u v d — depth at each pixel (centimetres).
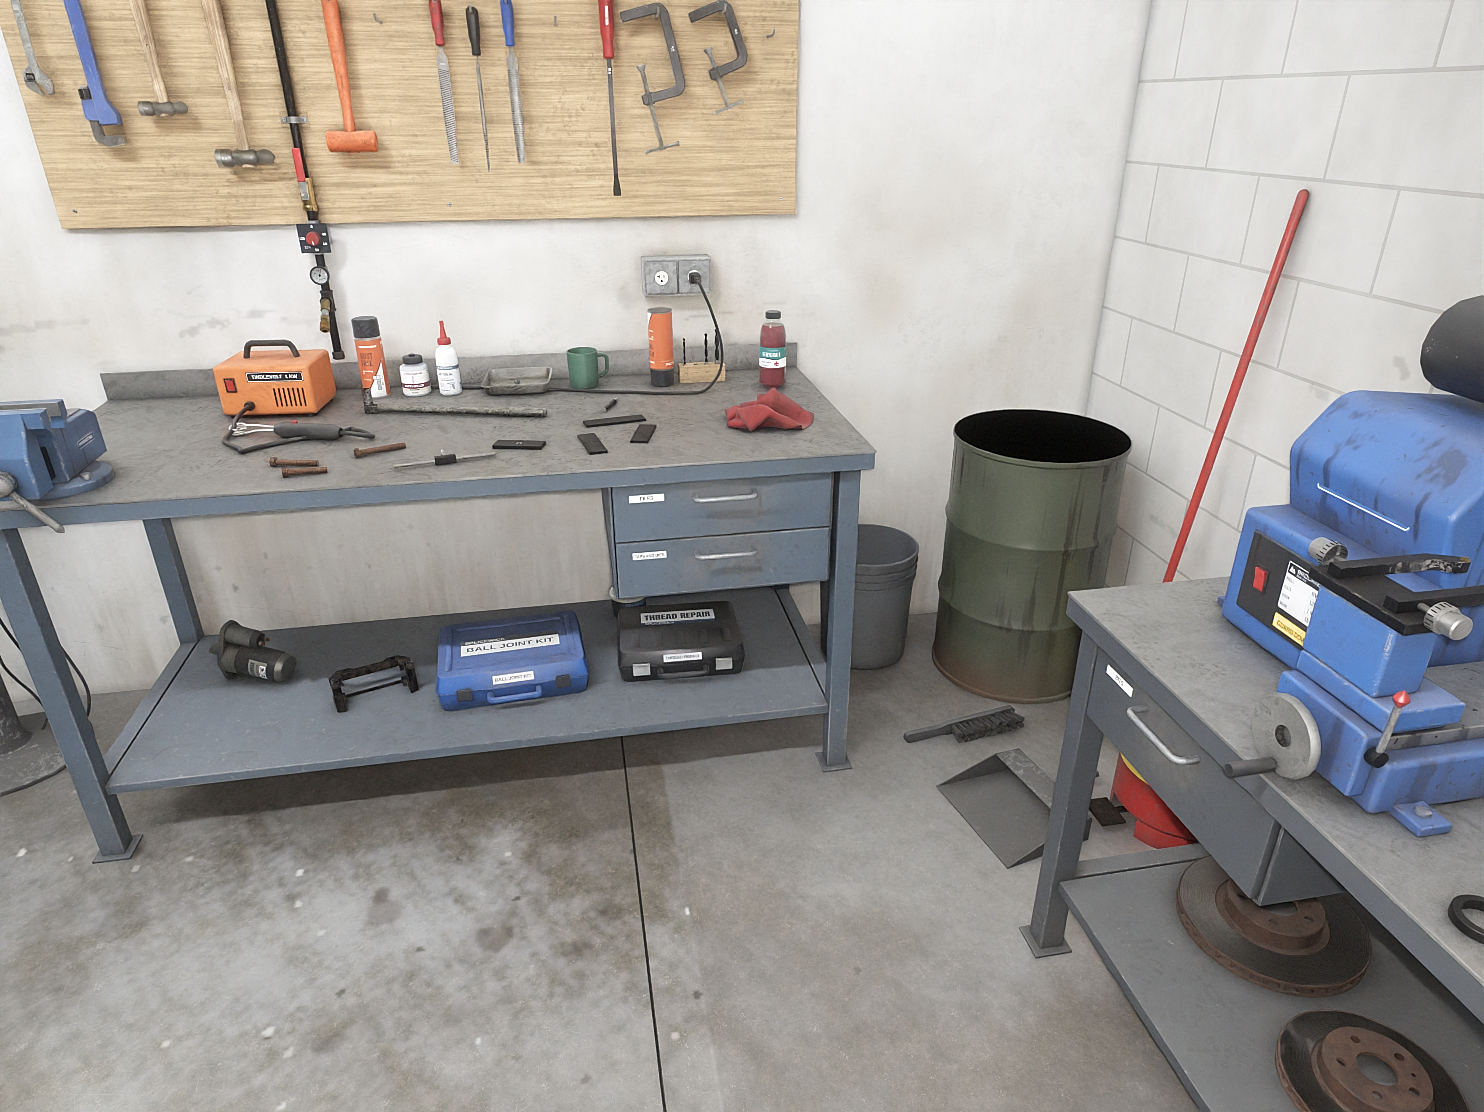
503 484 194.8
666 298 260.4
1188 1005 159.7
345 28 218.3
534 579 289.1
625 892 207.9
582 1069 169.7
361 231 238.8
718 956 192.3
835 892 207.9
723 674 252.2
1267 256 217.4
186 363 244.3
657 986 185.7
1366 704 110.6
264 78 219.5
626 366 264.7
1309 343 207.2
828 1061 171.1
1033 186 266.4
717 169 246.8
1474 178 166.9
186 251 233.3
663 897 206.6
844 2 237.3
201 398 244.6
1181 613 157.4
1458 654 126.9
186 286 236.7
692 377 257.7
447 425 223.9
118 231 228.8
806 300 268.0
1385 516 127.9
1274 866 123.7
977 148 258.9
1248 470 229.4
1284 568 139.5
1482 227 166.2
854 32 240.7
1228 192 228.2
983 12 244.5
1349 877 107.2
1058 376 293.3
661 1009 181.0
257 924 199.8
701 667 249.7
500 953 193.0
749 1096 165.1
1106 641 153.8
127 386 242.4
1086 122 261.5
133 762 218.9
